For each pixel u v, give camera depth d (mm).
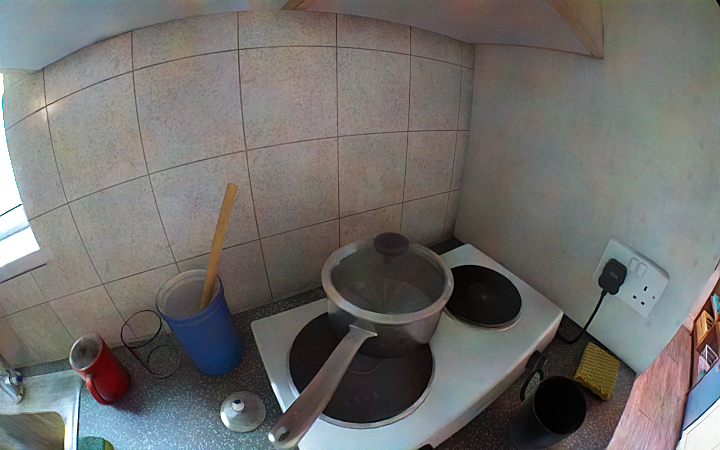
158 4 161
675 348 866
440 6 255
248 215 418
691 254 167
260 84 332
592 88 280
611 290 299
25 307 233
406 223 603
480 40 404
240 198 399
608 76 241
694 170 142
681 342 870
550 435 181
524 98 417
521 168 480
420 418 248
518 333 336
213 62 285
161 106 277
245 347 417
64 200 243
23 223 292
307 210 468
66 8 72
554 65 328
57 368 280
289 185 430
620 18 161
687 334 888
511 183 514
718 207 104
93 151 246
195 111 306
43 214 225
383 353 302
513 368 290
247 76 318
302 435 168
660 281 217
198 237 390
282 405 265
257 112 351
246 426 290
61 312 288
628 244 293
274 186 418
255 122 356
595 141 313
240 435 282
